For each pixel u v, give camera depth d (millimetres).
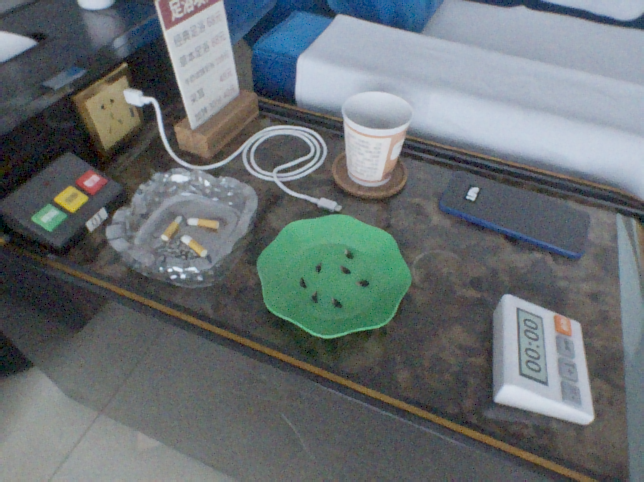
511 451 314
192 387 483
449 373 367
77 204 450
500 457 313
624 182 553
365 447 401
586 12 1038
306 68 618
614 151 529
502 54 662
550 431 337
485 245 464
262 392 406
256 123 603
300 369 353
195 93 519
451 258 451
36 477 770
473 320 402
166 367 469
